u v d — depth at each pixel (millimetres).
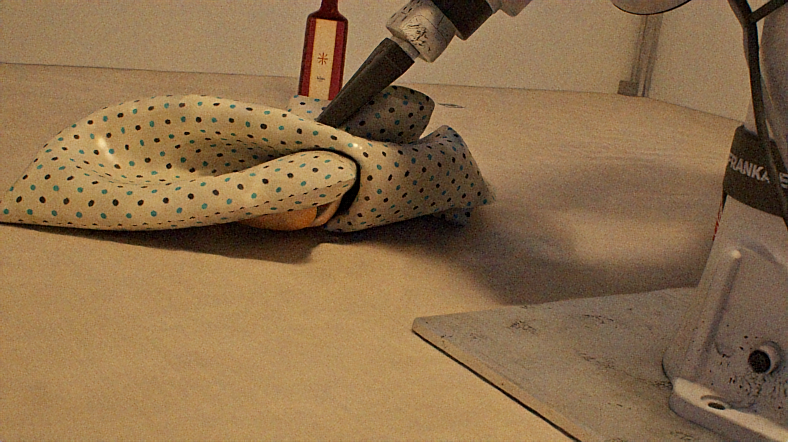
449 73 1787
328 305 628
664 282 778
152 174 747
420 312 639
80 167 706
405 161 744
